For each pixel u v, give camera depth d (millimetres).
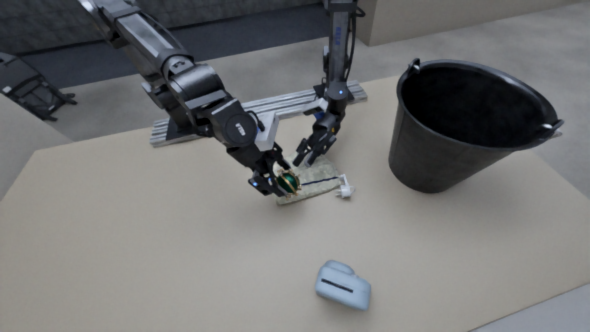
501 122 511
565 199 576
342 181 638
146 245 547
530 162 652
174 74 329
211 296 474
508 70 2278
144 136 787
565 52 2446
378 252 515
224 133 315
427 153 456
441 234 534
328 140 527
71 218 600
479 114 560
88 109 2160
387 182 630
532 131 418
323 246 528
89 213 608
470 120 584
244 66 2541
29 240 567
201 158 713
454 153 413
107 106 2178
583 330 281
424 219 559
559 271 476
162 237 558
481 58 2440
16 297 488
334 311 448
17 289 497
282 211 588
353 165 671
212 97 336
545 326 330
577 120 1802
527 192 593
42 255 542
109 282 499
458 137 628
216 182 653
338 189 622
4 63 1812
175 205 612
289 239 542
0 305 479
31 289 496
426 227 546
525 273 476
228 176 665
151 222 584
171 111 685
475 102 558
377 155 691
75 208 619
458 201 585
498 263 490
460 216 560
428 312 441
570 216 548
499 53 2489
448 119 627
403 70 2357
